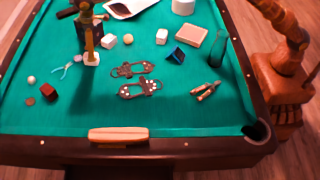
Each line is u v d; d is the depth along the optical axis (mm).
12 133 870
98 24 1193
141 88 1096
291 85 1259
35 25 1326
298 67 1357
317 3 3362
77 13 1472
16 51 1176
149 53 1246
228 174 1594
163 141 889
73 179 1044
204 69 1189
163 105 1041
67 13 1430
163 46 1286
